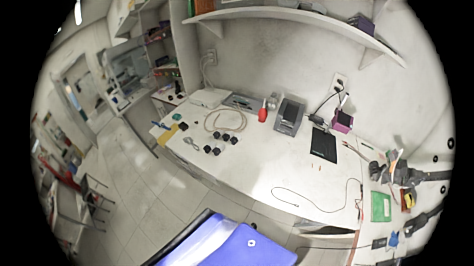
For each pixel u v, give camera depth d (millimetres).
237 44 577
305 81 561
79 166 927
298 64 514
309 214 325
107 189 883
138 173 1142
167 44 739
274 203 365
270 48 520
